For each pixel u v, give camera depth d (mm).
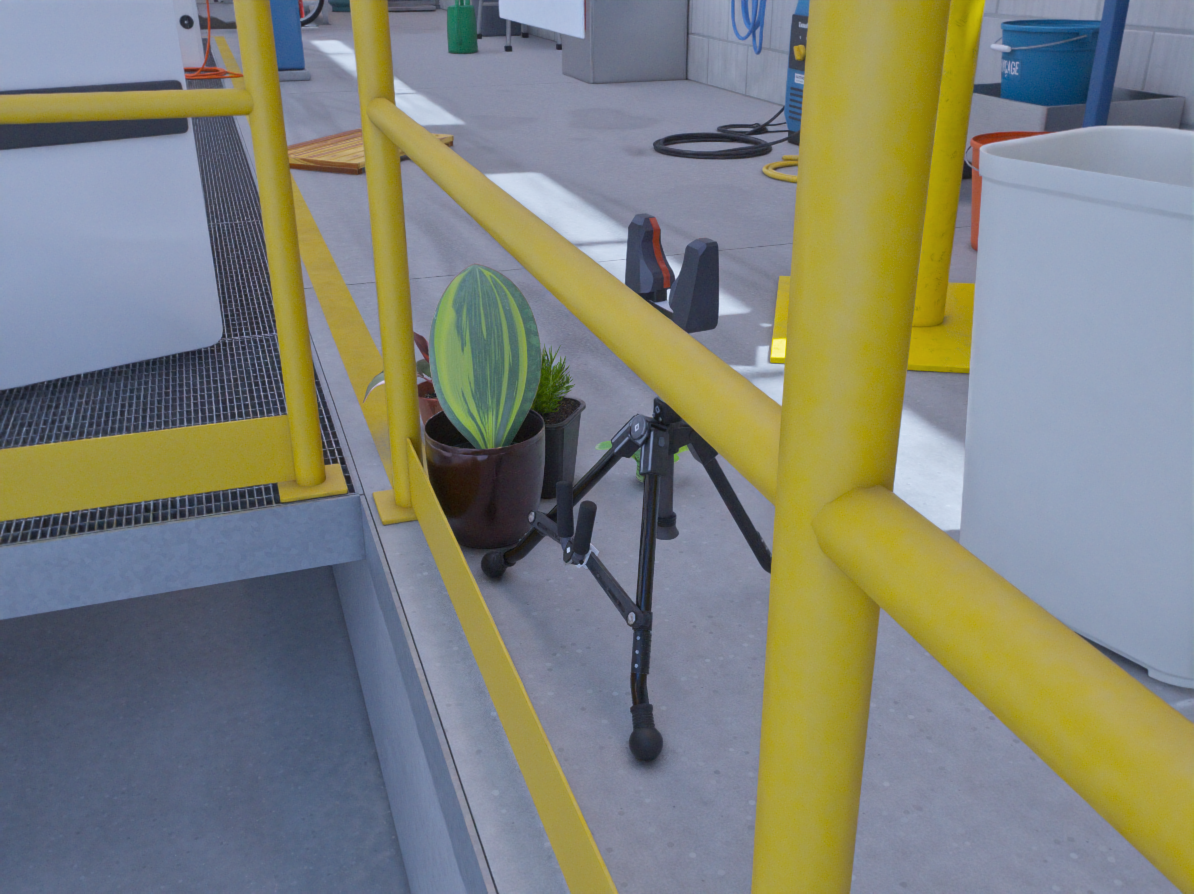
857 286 356
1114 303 1095
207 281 2023
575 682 1177
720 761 1064
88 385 1972
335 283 2526
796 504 395
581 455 1689
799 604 408
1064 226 1116
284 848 1788
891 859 953
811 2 340
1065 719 284
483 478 1367
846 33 330
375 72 1295
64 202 1837
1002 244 1179
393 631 1376
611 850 962
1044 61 3005
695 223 3044
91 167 1846
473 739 1094
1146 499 1125
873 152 339
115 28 1806
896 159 340
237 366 2057
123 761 1979
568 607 1307
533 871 941
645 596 1107
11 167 1775
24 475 1468
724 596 1328
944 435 1753
